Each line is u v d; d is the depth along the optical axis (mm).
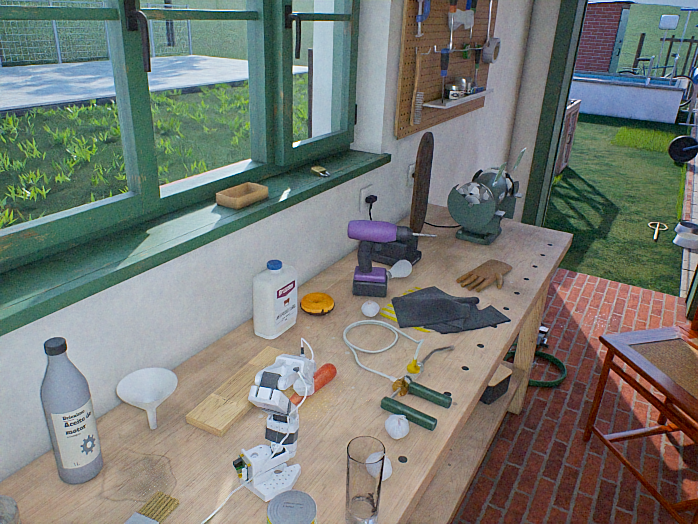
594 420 2360
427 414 1162
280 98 1588
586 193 5806
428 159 2067
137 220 1284
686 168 6965
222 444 1099
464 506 2066
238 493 991
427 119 2248
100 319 1101
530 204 3689
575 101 6513
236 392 1219
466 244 2096
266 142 1626
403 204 2305
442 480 1858
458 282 1791
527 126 3541
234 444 1100
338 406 1217
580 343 3131
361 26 1876
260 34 1507
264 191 1485
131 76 1135
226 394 1211
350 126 1955
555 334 3209
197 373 1304
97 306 1087
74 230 1108
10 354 953
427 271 1865
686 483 2213
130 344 1186
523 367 2451
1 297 956
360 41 1896
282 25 1505
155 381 1136
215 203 1445
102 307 1098
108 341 1132
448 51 2109
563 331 3243
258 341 1438
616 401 2670
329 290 1712
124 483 1001
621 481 2209
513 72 3264
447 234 2182
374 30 1857
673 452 2369
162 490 990
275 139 1647
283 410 920
